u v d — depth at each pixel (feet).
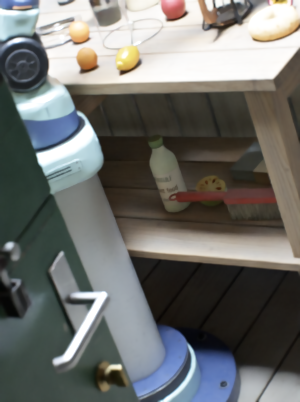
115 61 7.930
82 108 8.688
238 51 7.624
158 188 9.046
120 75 7.934
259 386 8.999
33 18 7.493
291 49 7.374
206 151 9.832
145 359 8.748
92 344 4.770
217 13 7.919
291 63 7.299
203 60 7.686
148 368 8.790
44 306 4.454
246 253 8.274
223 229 8.656
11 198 4.295
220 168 9.489
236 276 10.431
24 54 7.535
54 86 7.752
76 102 8.625
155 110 10.422
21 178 4.365
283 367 9.103
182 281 10.627
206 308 10.135
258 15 7.719
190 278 10.670
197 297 10.326
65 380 4.560
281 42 7.525
